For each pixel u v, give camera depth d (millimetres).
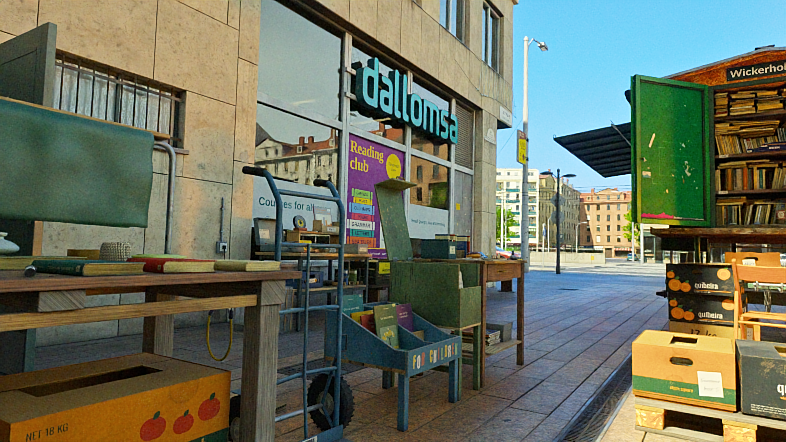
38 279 874
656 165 4321
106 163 1539
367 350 2312
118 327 4269
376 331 2373
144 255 1505
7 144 1319
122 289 1559
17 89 3051
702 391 2174
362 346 2329
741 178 4447
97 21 4156
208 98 5064
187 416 1232
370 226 7856
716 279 3995
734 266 3151
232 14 5337
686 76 4554
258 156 10648
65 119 1438
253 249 7153
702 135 4489
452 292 2709
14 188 1336
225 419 1332
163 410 1177
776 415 2030
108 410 1069
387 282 6036
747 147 4510
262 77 6117
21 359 2787
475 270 2939
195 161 4926
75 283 924
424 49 8929
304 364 1963
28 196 1362
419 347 2463
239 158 5387
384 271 5984
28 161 1361
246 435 1330
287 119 11395
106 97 4270
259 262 1334
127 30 4370
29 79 2973
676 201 4364
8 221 2994
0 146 1304
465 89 10402
